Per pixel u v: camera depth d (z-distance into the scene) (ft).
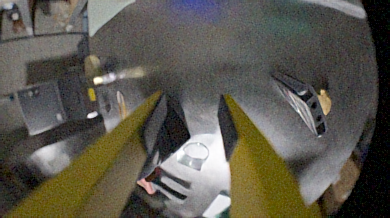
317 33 0.187
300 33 0.244
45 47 4.141
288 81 0.210
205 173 0.687
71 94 3.716
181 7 0.529
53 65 4.653
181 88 0.652
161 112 0.196
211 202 0.718
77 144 3.754
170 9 0.567
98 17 1.040
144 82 0.820
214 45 0.491
